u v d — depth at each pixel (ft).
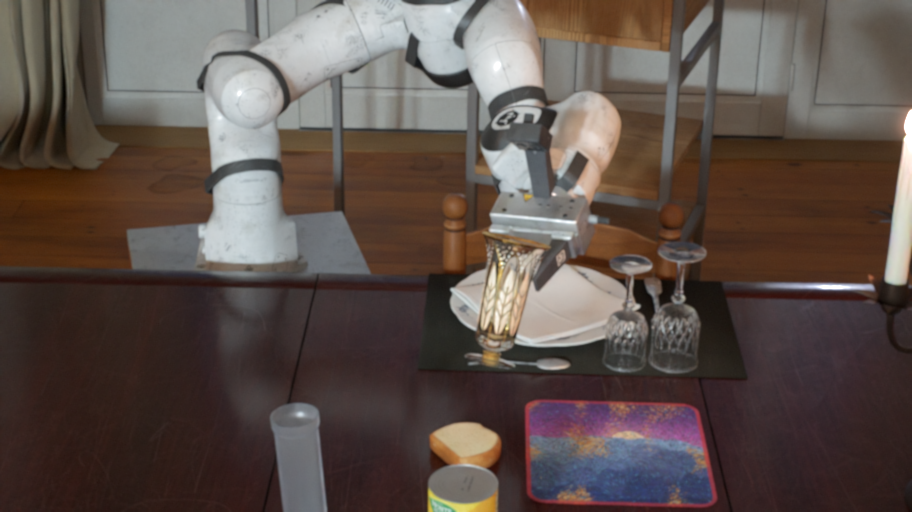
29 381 6.900
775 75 16.469
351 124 16.806
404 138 16.662
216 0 16.373
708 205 15.162
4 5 15.181
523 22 7.447
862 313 7.604
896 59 16.483
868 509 6.082
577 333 7.245
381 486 6.183
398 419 6.648
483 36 7.367
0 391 6.817
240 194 8.108
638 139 12.369
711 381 6.979
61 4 15.112
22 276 7.855
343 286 7.799
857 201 15.301
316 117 16.779
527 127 6.172
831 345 7.302
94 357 7.105
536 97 7.303
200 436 6.503
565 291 7.631
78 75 16.003
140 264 8.533
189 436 6.502
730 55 16.457
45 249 14.051
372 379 6.955
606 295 7.570
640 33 10.956
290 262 8.412
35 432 6.515
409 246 14.211
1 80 15.641
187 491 6.134
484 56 7.326
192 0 16.378
